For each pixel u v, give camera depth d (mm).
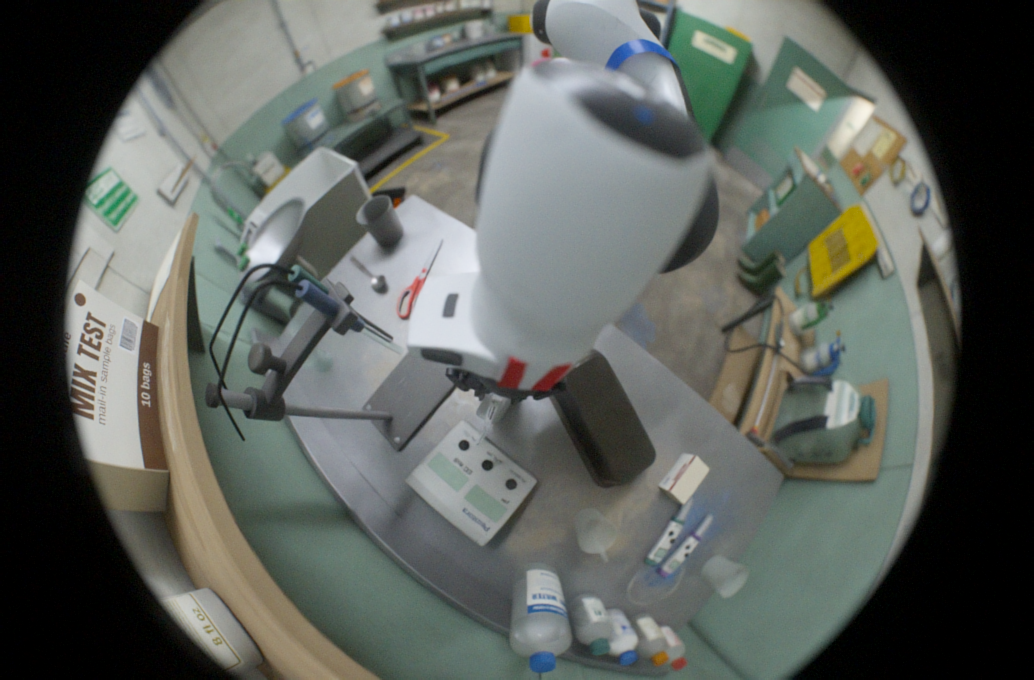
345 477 355
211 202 480
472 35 1733
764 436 603
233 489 138
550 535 362
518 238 78
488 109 2357
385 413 415
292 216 552
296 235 473
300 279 155
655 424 422
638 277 80
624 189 54
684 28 927
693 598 253
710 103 1526
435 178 1887
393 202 1632
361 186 842
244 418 247
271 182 1391
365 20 945
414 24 1324
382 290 542
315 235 798
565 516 374
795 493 417
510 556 348
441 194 1806
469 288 177
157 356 69
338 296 190
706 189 123
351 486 347
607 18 103
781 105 906
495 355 148
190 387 78
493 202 80
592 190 57
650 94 55
